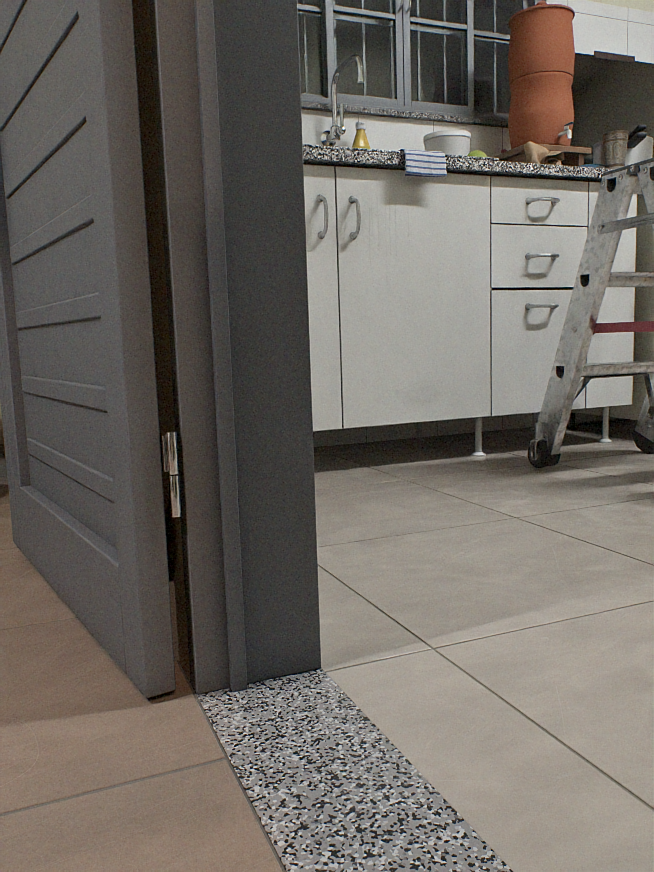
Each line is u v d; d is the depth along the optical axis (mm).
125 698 822
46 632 1019
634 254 2418
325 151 1945
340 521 1577
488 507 1658
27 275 1189
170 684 814
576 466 2118
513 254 2240
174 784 659
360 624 1011
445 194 2129
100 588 919
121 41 720
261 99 776
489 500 1727
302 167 801
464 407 2234
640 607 1039
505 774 658
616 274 1895
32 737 746
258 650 846
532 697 794
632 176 1770
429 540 1410
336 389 2067
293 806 622
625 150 2379
